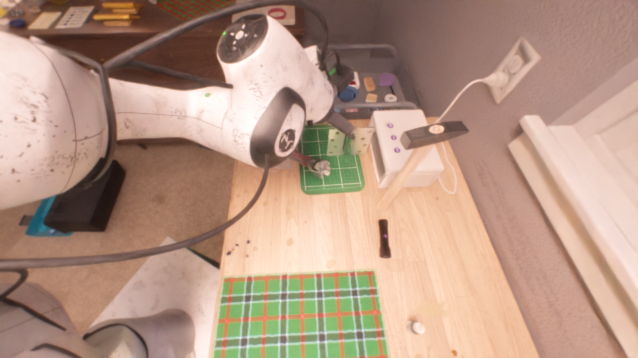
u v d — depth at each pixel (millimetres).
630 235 332
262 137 278
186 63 1011
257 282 513
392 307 493
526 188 479
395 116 640
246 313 484
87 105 150
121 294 632
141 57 979
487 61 567
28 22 907
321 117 394
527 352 457
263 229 573
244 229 572
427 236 568
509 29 504
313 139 709
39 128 123
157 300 626
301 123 317
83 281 1201
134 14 943
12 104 114
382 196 619
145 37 900
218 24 912
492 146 561
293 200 612
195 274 658
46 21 906
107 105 165
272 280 516
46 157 129
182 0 997
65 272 1221
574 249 385
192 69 1038
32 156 123
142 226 1346
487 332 472
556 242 425
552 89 422
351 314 485
